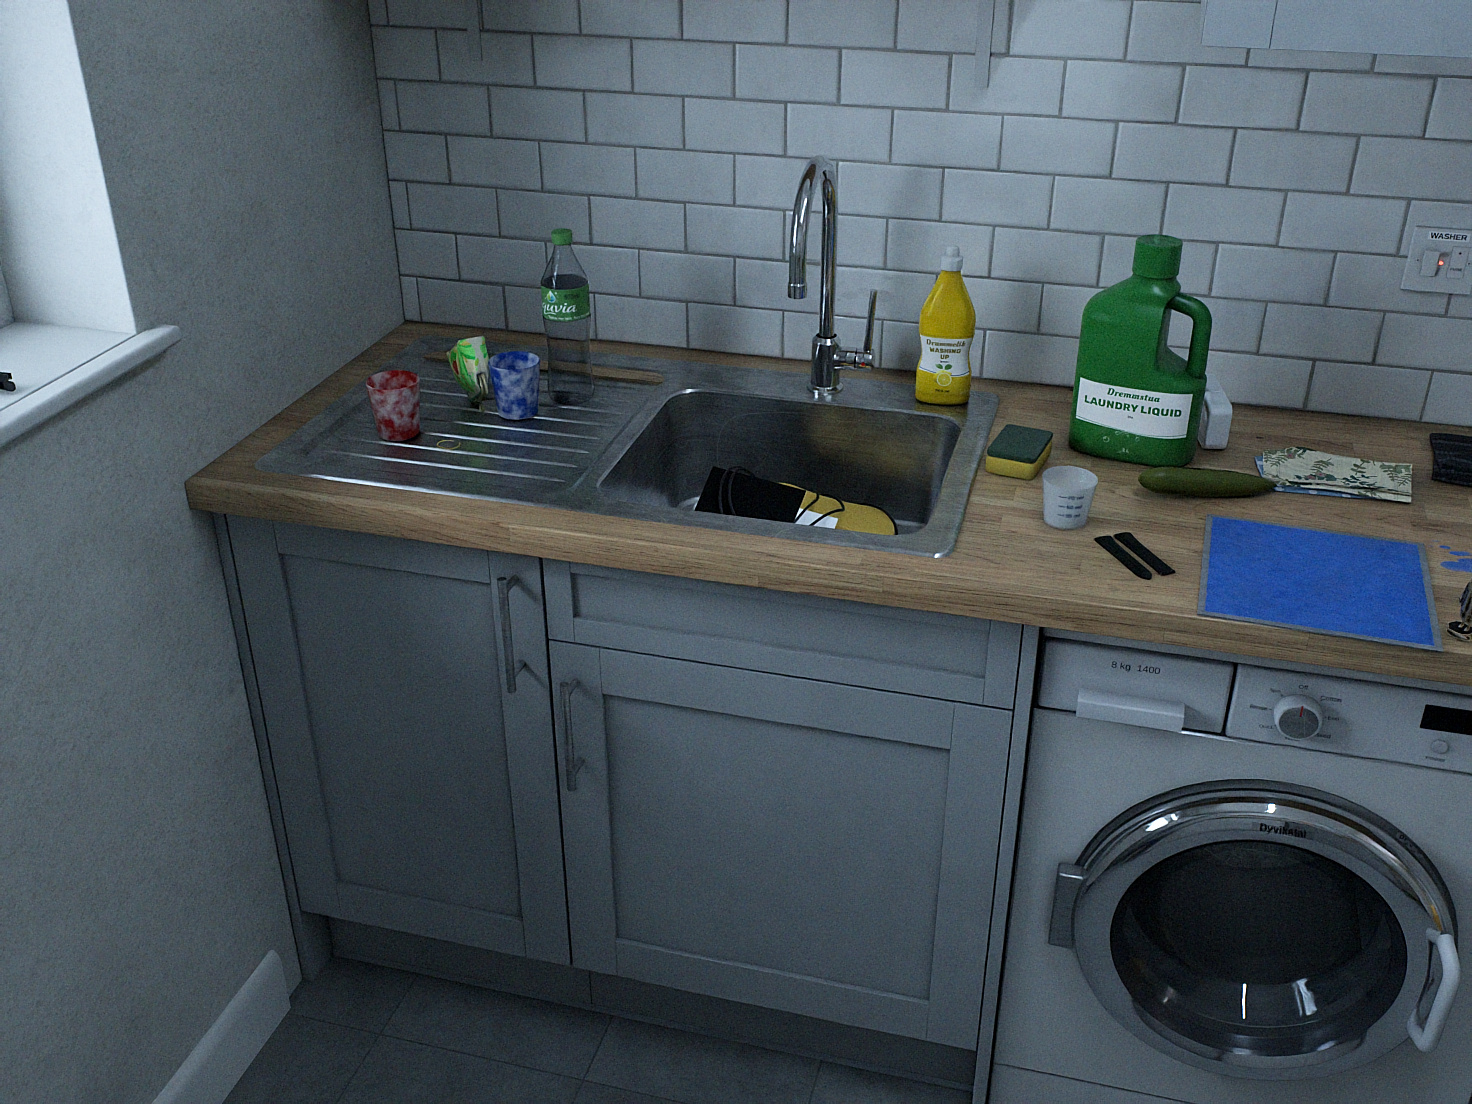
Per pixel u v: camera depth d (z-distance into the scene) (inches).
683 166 84.82
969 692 69.40
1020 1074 81.09
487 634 76.09
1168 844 68.96
